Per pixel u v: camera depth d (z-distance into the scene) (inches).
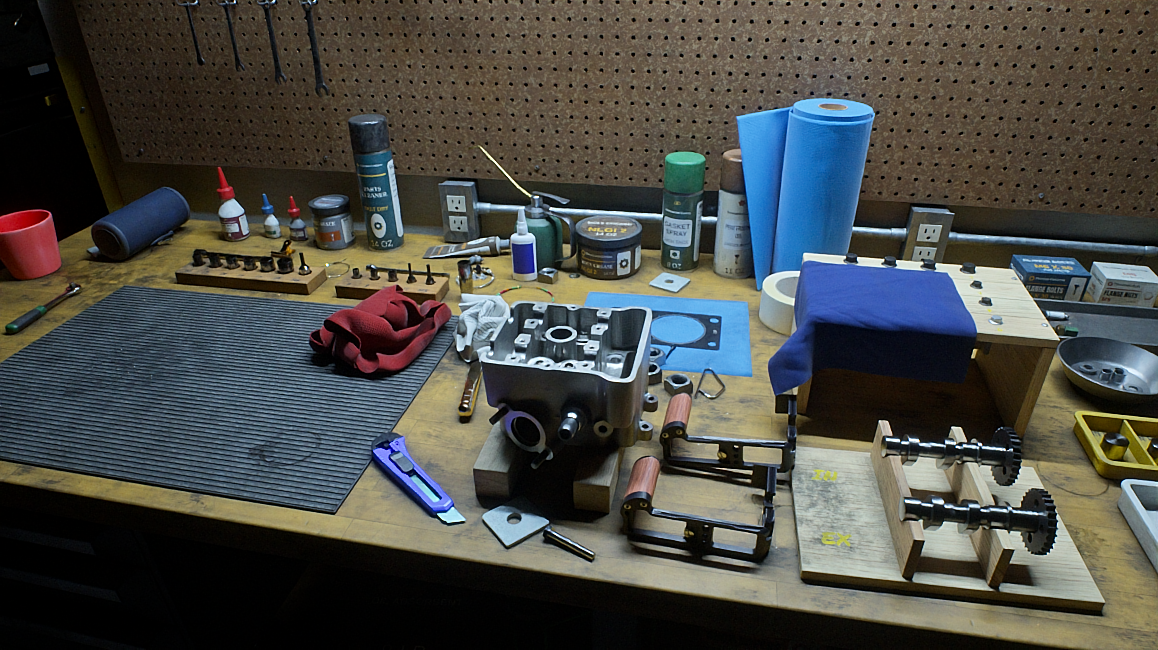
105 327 42.20
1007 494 28.53
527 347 29.49
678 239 46.31
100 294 46.35
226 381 37.12
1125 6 37.55
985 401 34.74
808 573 25.51
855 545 26.43
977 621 23.98
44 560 36.05
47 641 41.68
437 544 27.46
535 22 44.38
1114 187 42.18
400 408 34.82
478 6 44.58
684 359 38.45
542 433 28.66
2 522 33.80
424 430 33.55
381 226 50.24
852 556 25.98
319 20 47.11
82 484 30.57
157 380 37.29
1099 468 29.91
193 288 46.85
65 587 35.32
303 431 33.37
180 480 30.54
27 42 98.11
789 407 31.34
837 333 31.53
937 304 31.89
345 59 48.06
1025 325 30.55
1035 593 24.34
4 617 38.49
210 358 39.02
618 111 46.11
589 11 43.41
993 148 42.55
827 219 41.70
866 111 39.70
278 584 45.81
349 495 29.85
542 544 27.39
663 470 30.90
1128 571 25.60
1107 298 42.82
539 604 56.67
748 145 42.34
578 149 47.93
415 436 33.17
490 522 28.15
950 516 24.98
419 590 49.36
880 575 25.20
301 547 28.54
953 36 40.04
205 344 40.32
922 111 42.36
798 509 28.09
